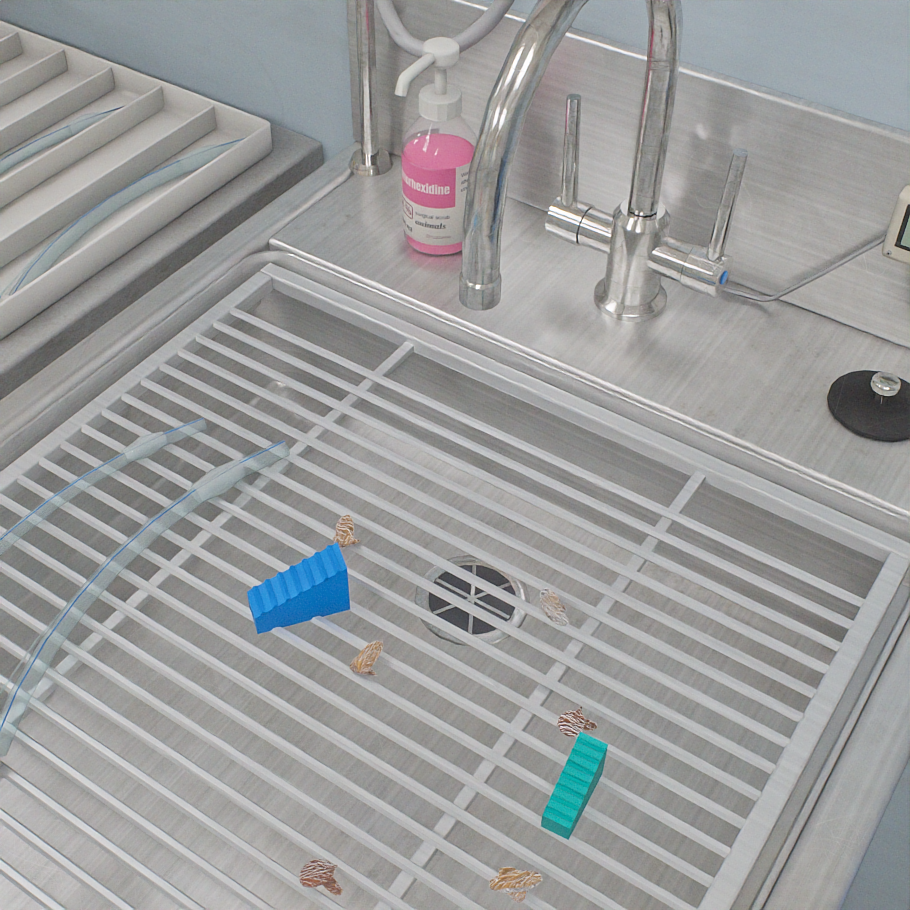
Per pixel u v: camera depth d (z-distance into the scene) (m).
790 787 0.655
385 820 0.783
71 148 1.084
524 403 0.921
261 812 0.643
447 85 0.906
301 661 0.868
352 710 0.687
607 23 0.891
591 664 0.869
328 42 1.056
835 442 0.827
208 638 0.882
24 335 0.932
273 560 0.764
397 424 1.029
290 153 1.116
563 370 0.879
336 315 0.951
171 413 0.967
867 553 0.786
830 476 0.805
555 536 0.780
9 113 1.156
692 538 0.905
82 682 0.854
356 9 0.960
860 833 0.625
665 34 0.766
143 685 0.853
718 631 0.890
